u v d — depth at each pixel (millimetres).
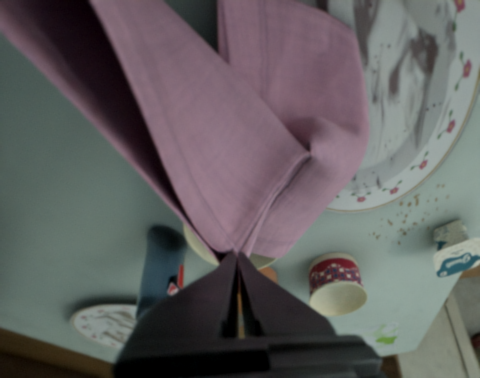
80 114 153
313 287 335
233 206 120
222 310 66
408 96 178
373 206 258
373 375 68
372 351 68
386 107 183
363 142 176
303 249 324
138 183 204
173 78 92
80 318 335
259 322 67
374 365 66
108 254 266
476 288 1961
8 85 132
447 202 288
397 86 171
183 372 51
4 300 292
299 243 313
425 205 288
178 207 95
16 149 161
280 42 134
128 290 327
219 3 112
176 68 95
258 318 67
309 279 355
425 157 217
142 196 215
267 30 127
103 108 78
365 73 161
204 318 60
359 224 300
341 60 146
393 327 623
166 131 81
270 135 133
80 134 163
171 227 253
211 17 127
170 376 51
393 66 160
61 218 216
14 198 190
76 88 67
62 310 334
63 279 283
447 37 143
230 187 120
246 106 126
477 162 243
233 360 57
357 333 620
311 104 169
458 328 1474
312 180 169
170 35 94
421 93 177
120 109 89
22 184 182
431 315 595
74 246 246
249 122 127
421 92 177
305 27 130
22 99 139
